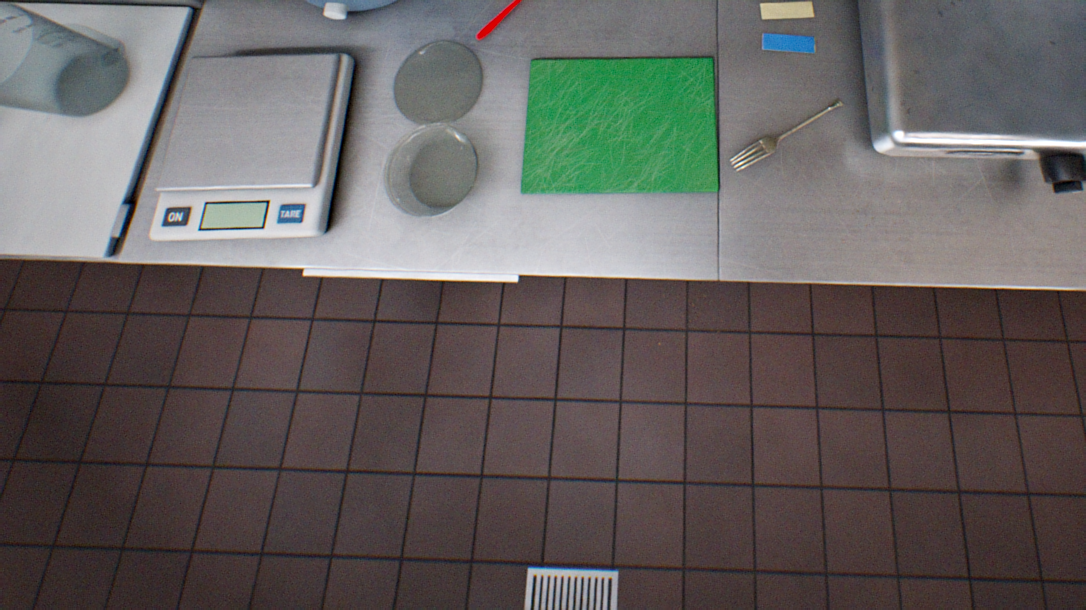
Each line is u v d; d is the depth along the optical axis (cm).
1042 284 75.0
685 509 140.3
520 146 81.6
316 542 138.3
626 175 79.0
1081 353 151.7
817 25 87.9
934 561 136.5
